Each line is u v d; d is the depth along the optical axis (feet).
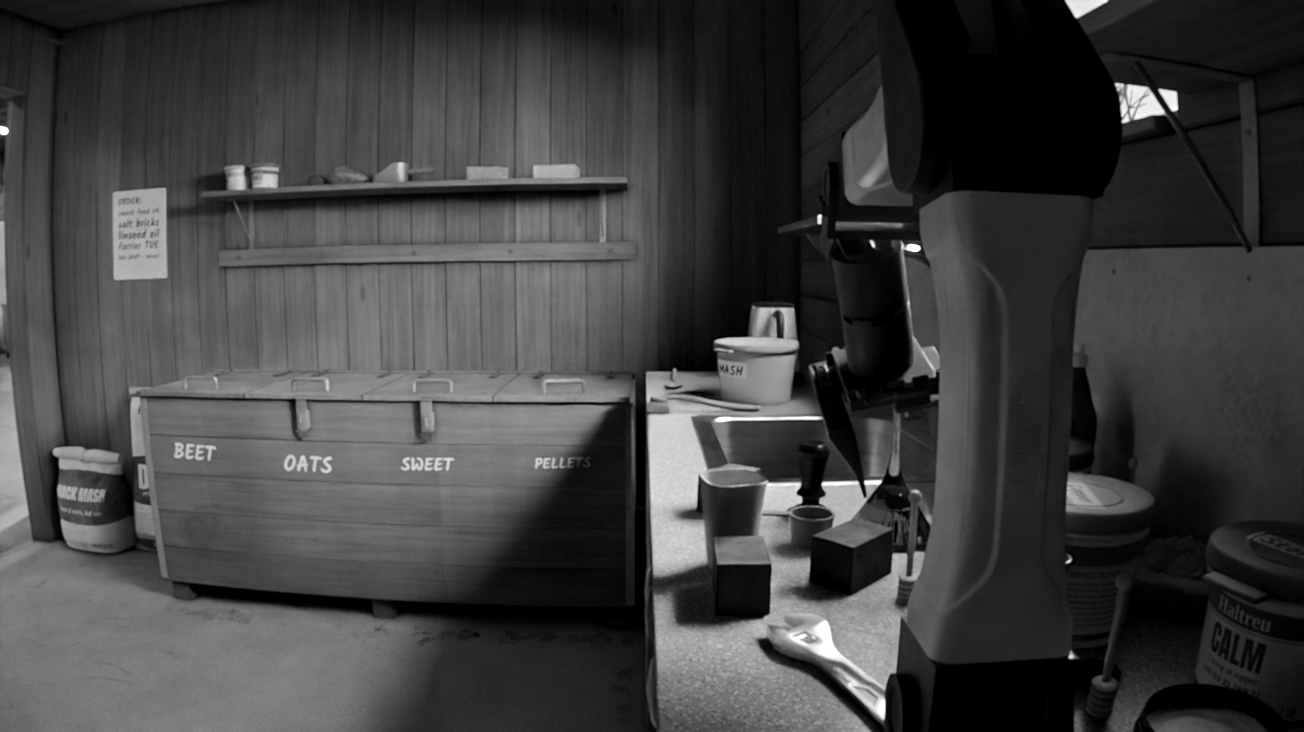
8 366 29.709
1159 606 1.998
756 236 9.759
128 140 9.638
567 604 8.139
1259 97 1.978
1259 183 2.023
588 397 7.849
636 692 6.863
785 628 2.081
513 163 9.677
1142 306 2.741
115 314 9.906
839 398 2.078
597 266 9.809
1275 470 1.952
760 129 9.613
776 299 9.844
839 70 7.547
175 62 9.521
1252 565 1.313
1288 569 1.259
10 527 9.988
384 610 8.270
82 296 9.880
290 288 9.859
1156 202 2.630
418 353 9.942
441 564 8.101
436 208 9.742
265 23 9.471
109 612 7.686
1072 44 0.946
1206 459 2.317
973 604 0.925
